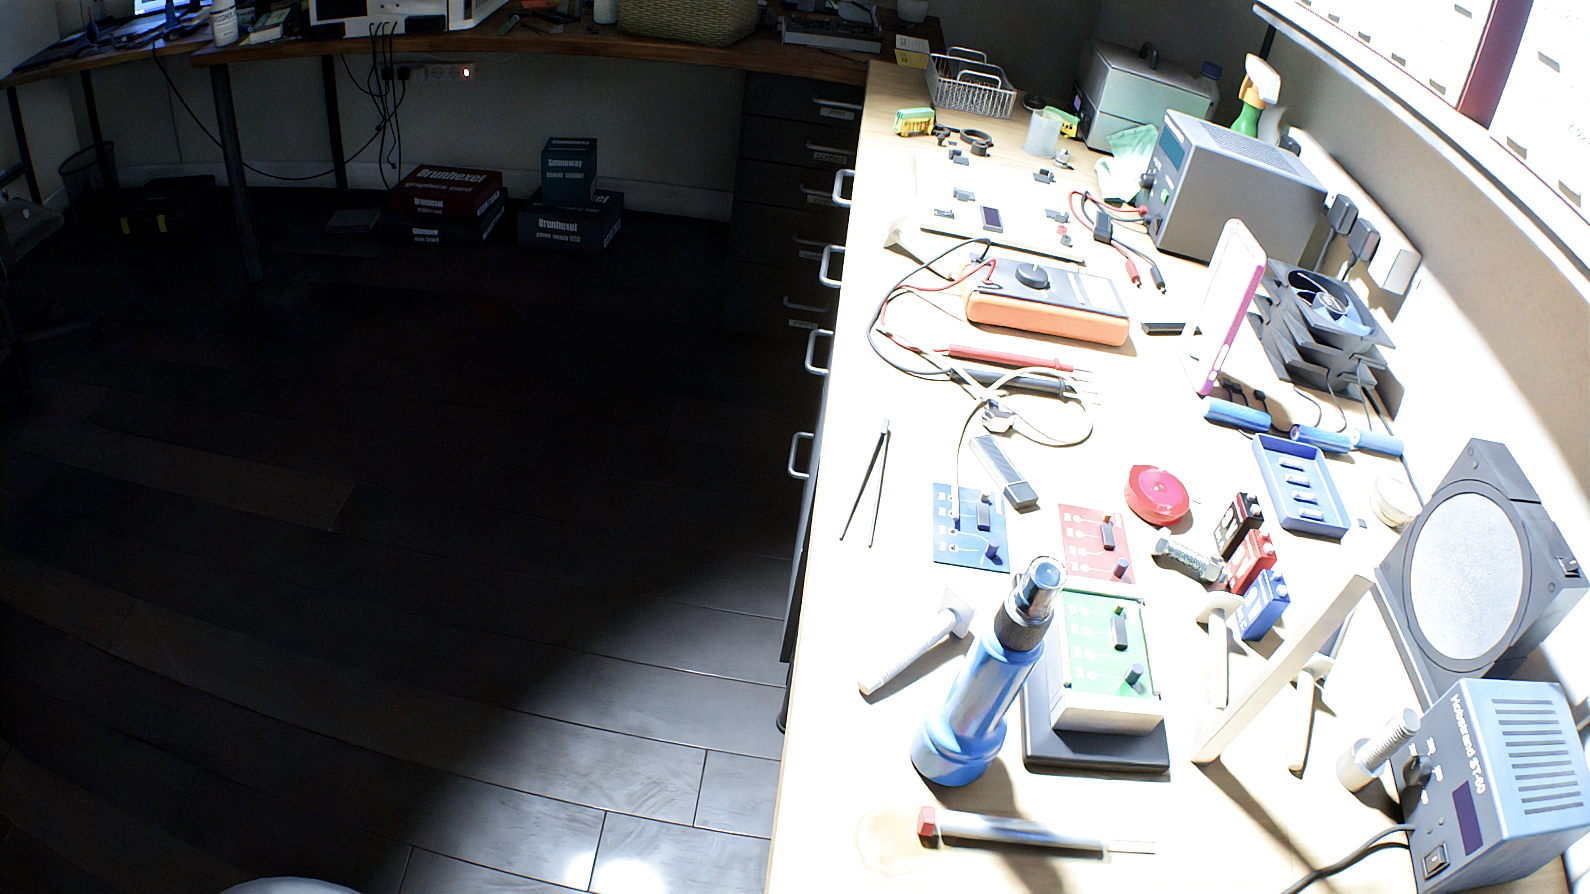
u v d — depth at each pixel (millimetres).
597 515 1652
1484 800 336
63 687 1136
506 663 1389
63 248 2176
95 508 1442
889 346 681
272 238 2266
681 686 1410
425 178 2295
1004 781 423
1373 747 411
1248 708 395
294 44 1535
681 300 2205
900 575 515
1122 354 726
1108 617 469
